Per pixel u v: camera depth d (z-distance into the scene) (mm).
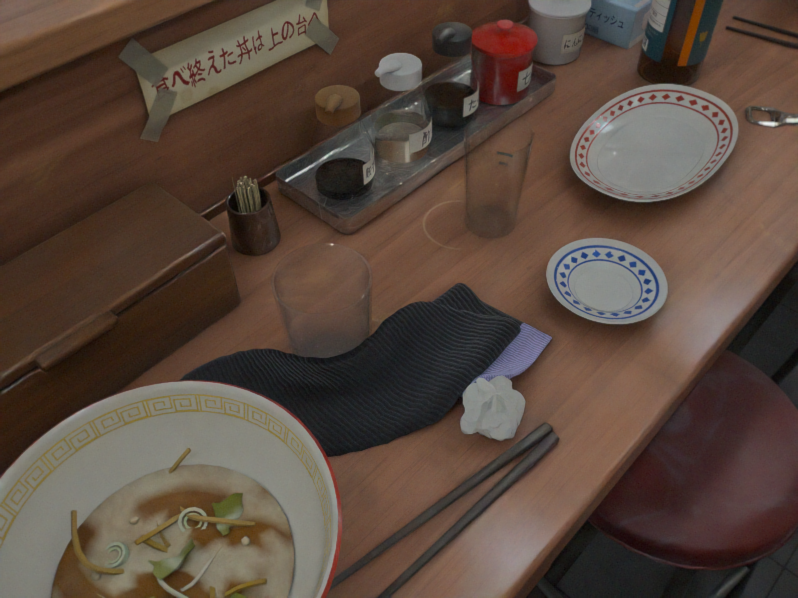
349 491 512
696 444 842
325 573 386
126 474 476
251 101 678
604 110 786
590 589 1278
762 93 843
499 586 466
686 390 582
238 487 473
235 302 624
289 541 448
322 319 620
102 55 548
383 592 460
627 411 553
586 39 933
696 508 790
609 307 616
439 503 499
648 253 668
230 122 672
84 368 532
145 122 605
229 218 653
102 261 553
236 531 454
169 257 555
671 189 708
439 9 813
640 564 1306
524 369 571
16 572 420
